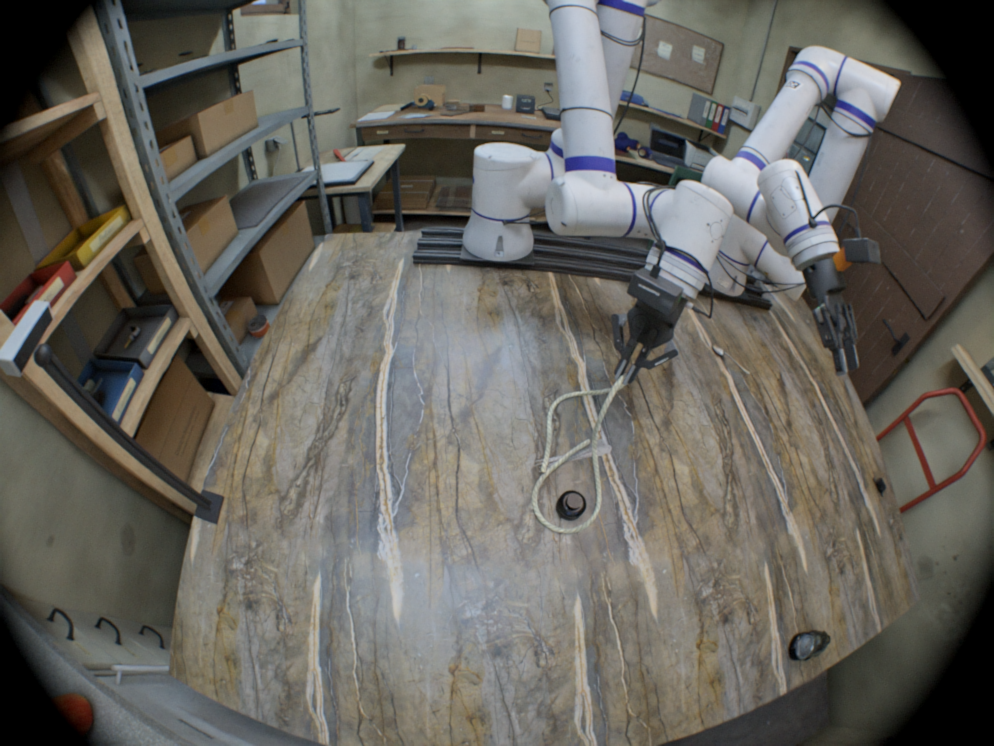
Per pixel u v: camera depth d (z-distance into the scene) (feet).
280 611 1.428
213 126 2.167
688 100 6.564
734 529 1.845
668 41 5.298
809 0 2.133
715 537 1.821
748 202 1.648
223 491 1.797
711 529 1.857
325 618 1.456
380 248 3.398
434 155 8.699
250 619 1.353
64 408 1.036
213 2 1.576
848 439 2.282
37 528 1.057
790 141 1.489
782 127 1.443
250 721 1.254
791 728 2.006
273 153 4.620
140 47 1.229
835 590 1.429
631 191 1.691
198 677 1.014
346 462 2.035
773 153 1.532
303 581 1.563
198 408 2.881
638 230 1.799
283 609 1.439
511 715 1.210
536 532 1.862
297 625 1.399
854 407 2.542
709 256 1.480
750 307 3.327
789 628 1.344
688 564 1.726
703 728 1.034
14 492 0.904
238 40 2.514
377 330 2.701
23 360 0.446
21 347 0.433
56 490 1.358
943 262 1.510
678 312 1.655
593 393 2.388
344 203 7.948
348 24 5.125
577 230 1.760
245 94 2.410
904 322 2.246
